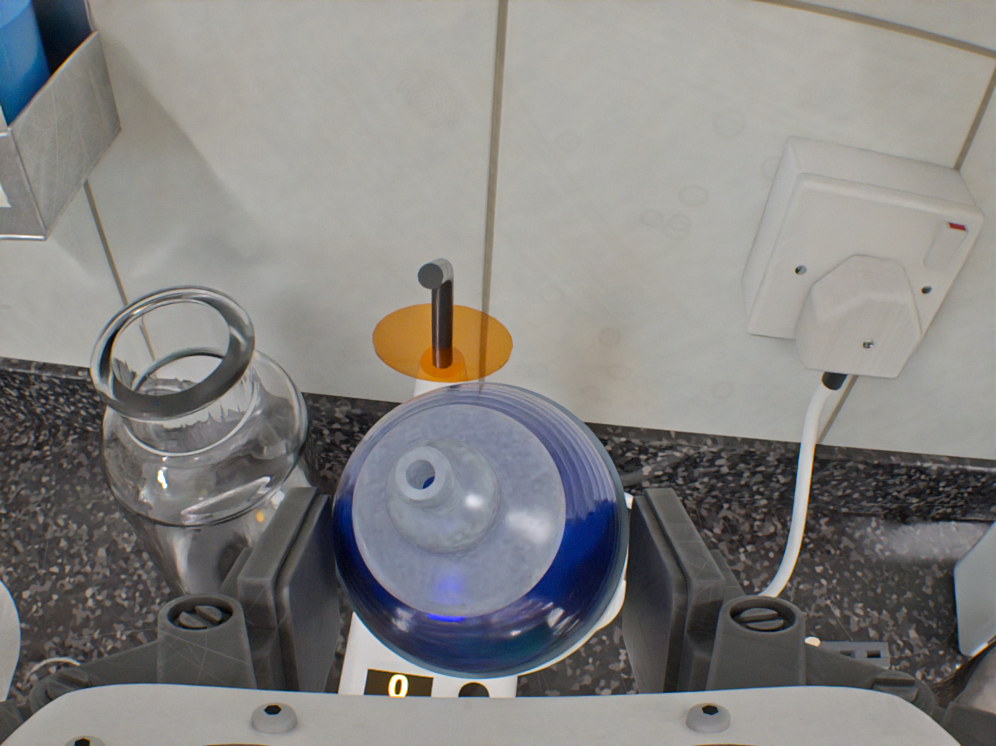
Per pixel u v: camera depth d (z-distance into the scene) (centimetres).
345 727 7.2
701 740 7.0
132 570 45.9
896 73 28.9
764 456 47.0
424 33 30.1
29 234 28.9
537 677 43.6
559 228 37.0
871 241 31.2
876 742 6.7
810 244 31.7
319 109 33.1
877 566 48.6
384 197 36.5
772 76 29.9
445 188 35.8
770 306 34.5
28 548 46.0
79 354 47.1
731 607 11.0
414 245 38.5
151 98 32.9
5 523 46.9
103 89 31.7
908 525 50.6
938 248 30.5
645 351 42.6
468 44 30.4
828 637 45.5
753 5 27.7
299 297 41.8
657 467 48.7
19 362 47.9
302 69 31.6
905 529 50.4
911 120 30.4
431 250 38.7
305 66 31.5
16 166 26.3
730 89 30.7
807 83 29.9
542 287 39.9
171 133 34.4
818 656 10.6
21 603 43.6
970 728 8.8
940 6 26.3
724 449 46.9
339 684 42.7
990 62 27.6
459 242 38.2
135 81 32.3
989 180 31.8
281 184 36.3
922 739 6.7
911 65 28.5
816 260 32.3
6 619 42.7
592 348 42.8
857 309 30.7
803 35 28.4
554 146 33.7
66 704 7.2
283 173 35.8
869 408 44.3
